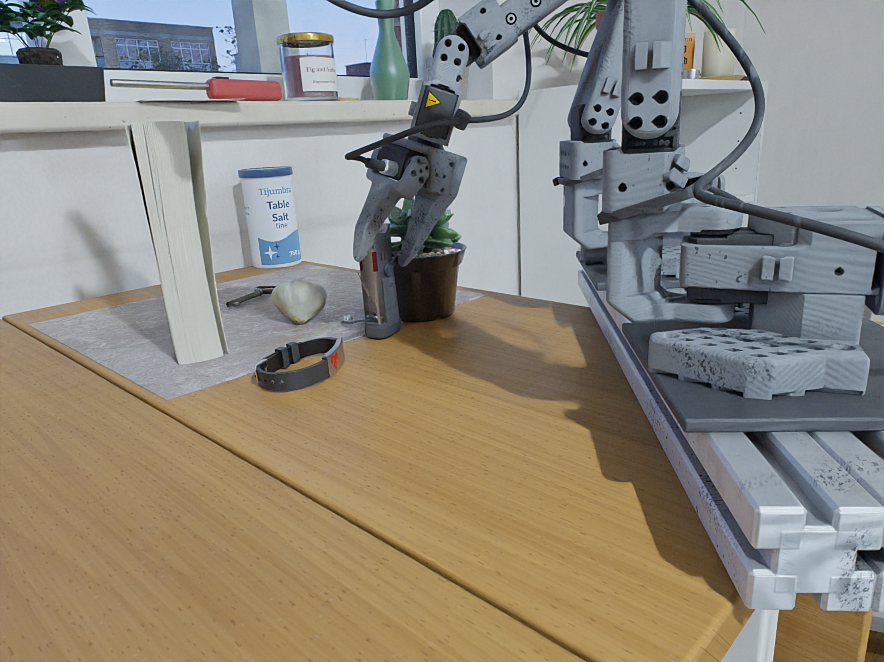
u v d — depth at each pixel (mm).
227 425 388
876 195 1899
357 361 485
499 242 1330
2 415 423
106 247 783
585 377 429
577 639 212
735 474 228
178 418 406
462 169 516
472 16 453
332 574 250
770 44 1988
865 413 254
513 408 388
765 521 208
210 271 503
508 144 1297
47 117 687
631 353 421
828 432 253
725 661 505
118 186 781
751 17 2006
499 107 1205
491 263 1323
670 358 297
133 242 805
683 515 275
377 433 366
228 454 351
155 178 456
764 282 290
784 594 216
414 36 1264
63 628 231
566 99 1200
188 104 791
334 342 491
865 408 258
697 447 269
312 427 378
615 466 316
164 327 604
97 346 557
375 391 426
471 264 1278
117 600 244
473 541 265
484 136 1241
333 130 990
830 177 1967
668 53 265
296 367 480
